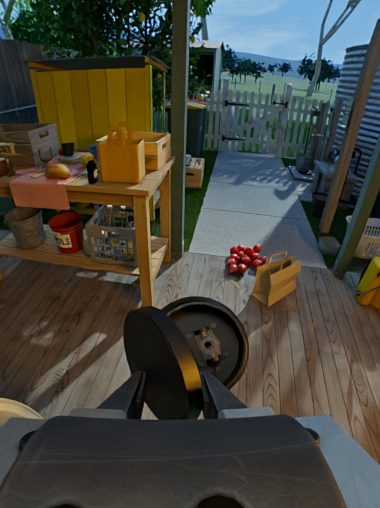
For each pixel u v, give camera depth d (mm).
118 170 1368
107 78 1803
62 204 1438
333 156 3231
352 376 1419
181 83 1572
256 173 4185
